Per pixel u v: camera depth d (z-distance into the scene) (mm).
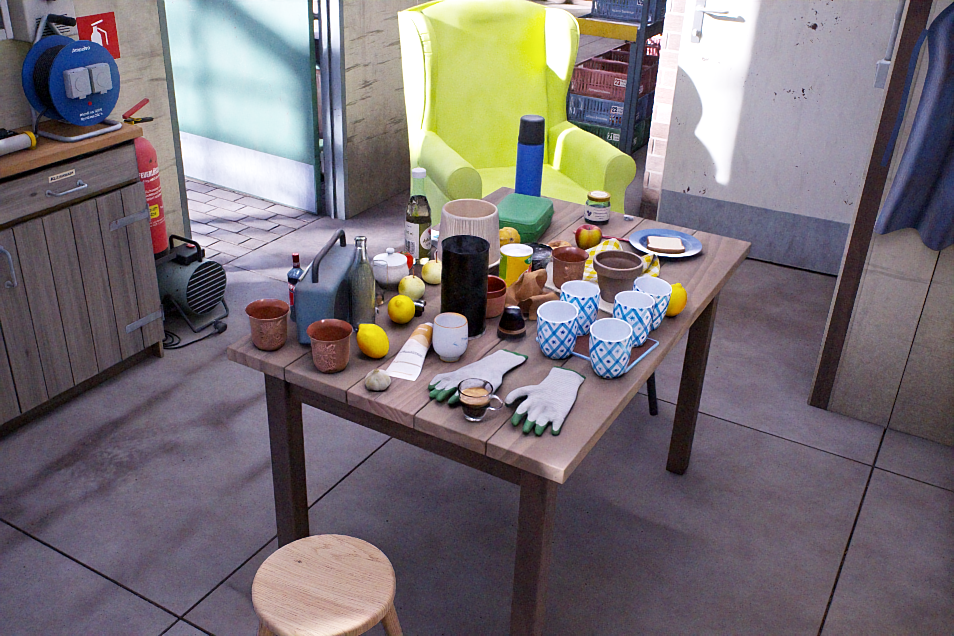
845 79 3754
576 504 2651
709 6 3870
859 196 2812
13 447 2794
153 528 2498
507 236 2342
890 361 2964
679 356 3434
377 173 4634
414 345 1873
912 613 2321
